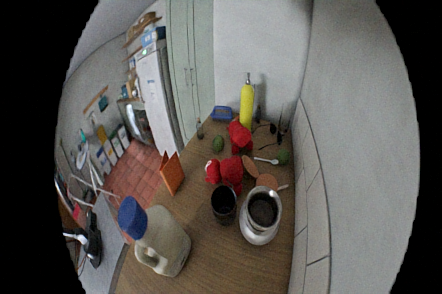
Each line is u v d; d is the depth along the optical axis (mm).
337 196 187
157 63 839
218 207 412
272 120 809
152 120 1341
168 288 232
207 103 1116
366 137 111
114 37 769
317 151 328
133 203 141
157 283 229
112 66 1083
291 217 407
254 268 305
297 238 325
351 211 129
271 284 270
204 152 596
